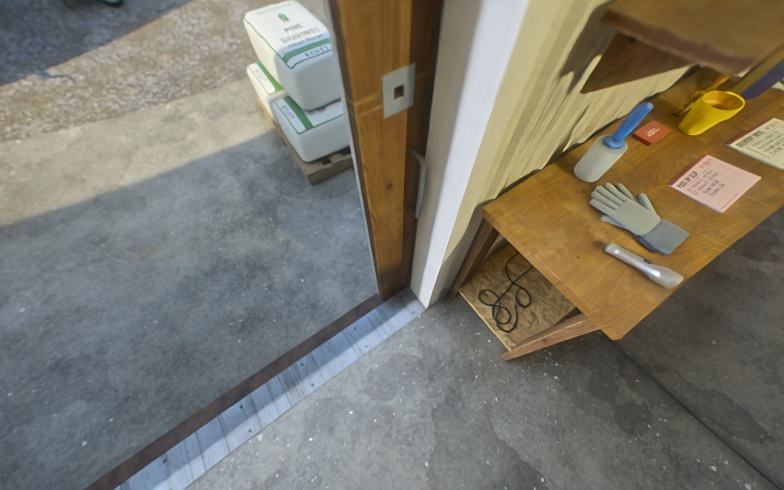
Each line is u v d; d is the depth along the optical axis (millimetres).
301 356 1537
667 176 960
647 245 829
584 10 485
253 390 1462
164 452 1353
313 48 1656
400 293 1706
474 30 470
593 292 770
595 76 650
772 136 1024
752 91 1084
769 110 1090
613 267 805
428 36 547
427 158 788
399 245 1208
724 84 1166
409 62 563
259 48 1852
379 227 986
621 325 729
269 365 1516
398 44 522
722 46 440
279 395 1450
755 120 1070
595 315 746
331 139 1953
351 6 433
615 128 1070
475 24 463
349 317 1637
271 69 1880
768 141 1014
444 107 622
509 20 417
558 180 955
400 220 1041
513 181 968
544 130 800
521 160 867
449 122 633
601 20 519
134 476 1320
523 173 957
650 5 500
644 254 824
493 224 901
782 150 994
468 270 1312
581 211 895
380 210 907
